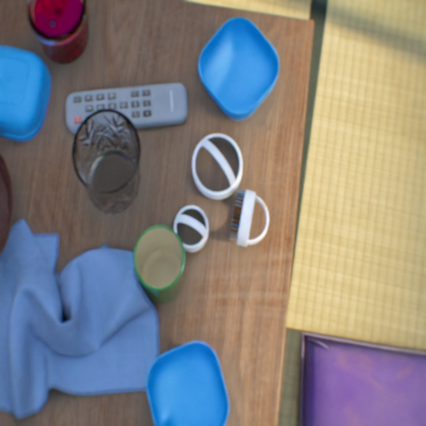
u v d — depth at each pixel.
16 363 1.367
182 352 1.379
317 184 1.812
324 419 1.672
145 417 1.389
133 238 1.449
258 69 1.499
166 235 1.388
